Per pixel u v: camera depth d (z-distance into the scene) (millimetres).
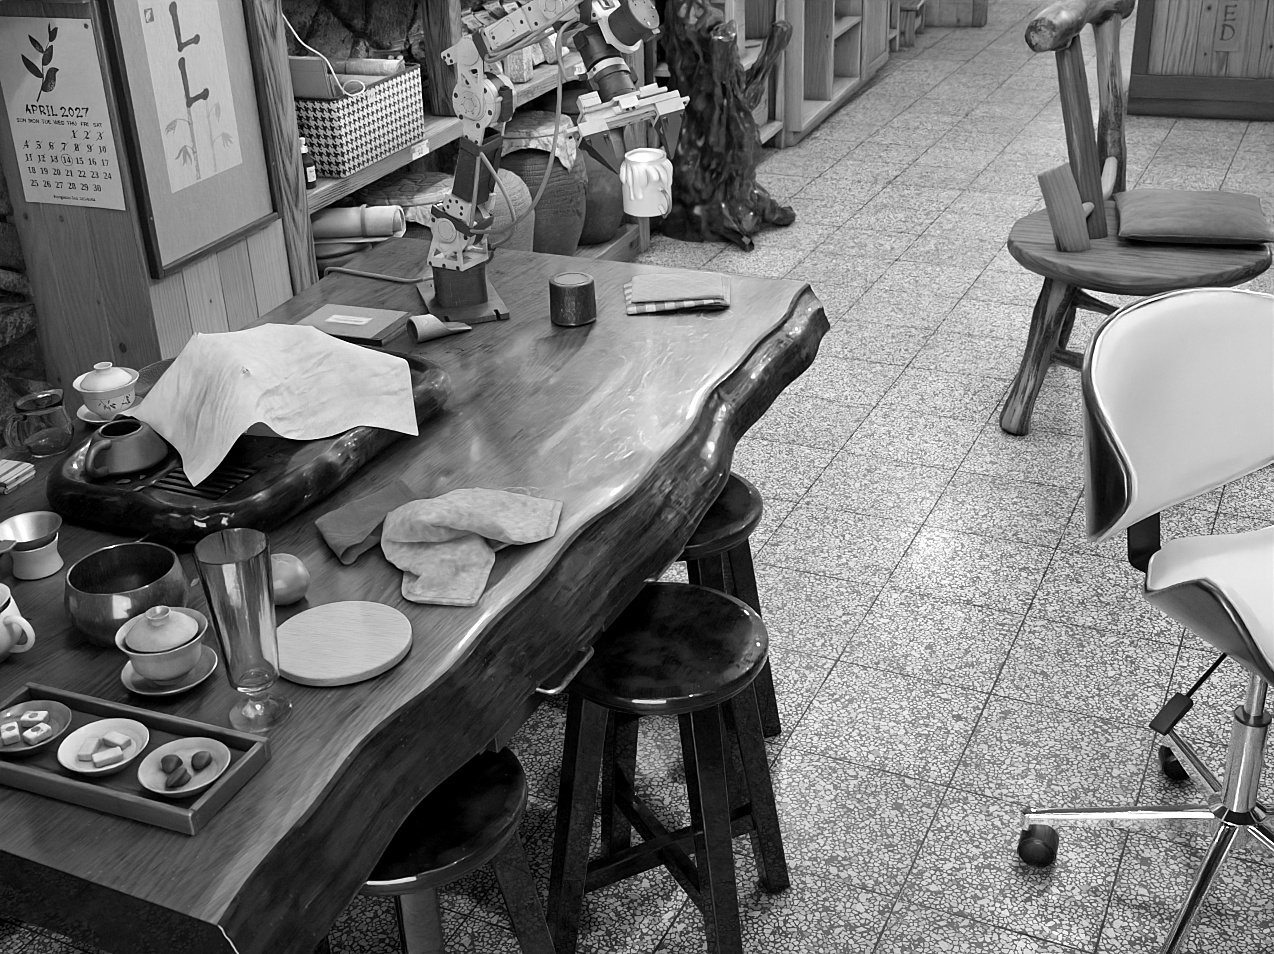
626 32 2216
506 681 1669
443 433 2152
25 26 2755
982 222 5455
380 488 2002
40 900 1378
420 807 1768
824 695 2847
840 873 2406
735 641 2058
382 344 2467
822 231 5435
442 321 2533
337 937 2322
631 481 1991
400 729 1537
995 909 2320
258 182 3179
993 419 3929
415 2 4263
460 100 2410
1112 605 3092
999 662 2923
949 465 3699
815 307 2649
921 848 2451
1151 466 2150
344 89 3623
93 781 1445
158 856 1354
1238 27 6464
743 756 2219
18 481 2047
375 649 1621
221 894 1306
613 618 2007
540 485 1991
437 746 1563
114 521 1901
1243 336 2172
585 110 2231
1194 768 2409
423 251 2920
